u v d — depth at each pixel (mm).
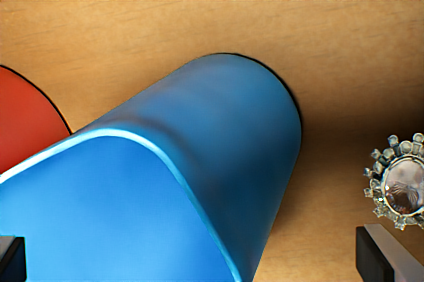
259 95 306
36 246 282
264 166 286
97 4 345
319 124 333
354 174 336
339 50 321
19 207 279
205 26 334
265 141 294
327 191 342
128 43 346
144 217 323
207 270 301
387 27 313
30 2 353
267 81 318
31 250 280
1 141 320
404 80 318
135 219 320
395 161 304
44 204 289
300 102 333
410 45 313
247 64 321
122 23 344
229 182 262
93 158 310
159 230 324
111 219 311
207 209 244
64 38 354
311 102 331
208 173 254
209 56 327
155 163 339
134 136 240
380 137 328
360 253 211
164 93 278
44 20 354
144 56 346
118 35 346
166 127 253
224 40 334
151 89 293
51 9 351
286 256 357
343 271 352
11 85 352
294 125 321
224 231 247
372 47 317
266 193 281
